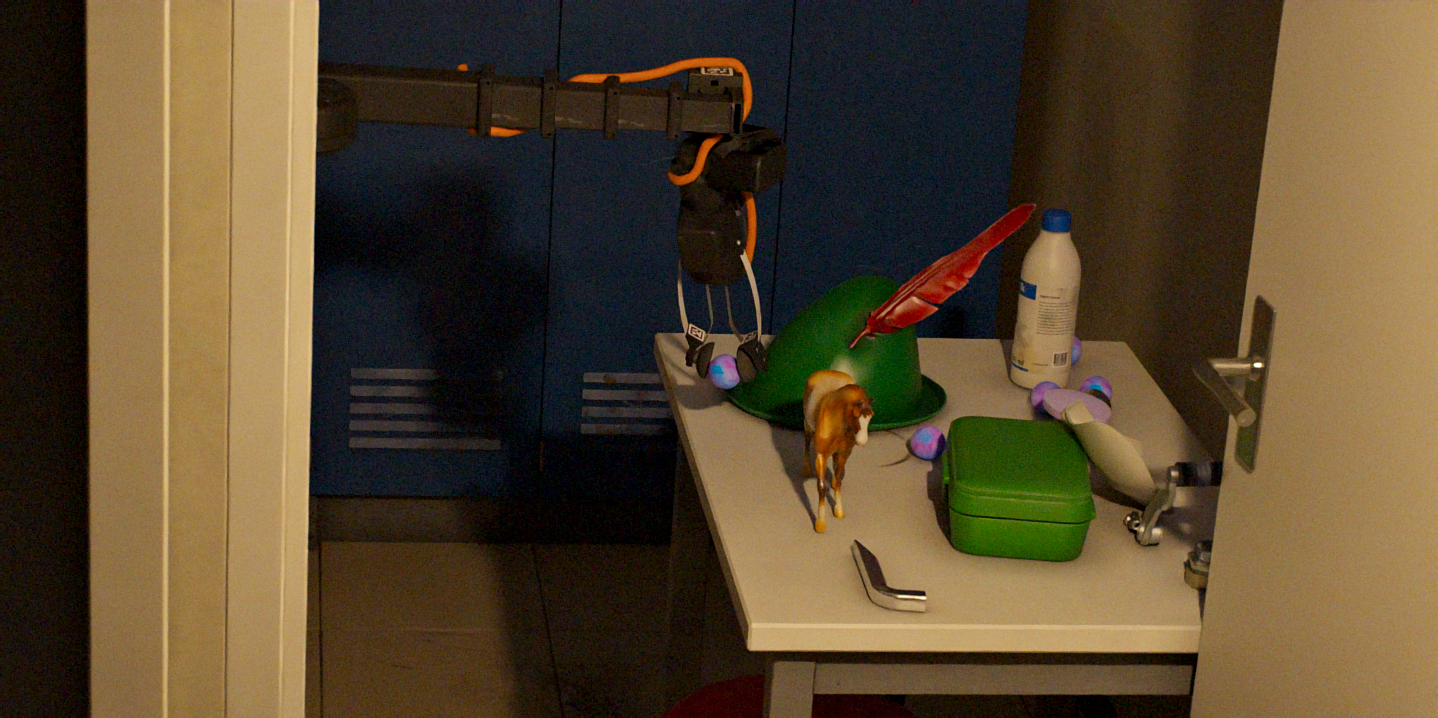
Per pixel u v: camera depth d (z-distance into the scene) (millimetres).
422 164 4468
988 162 4578
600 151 4496
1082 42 4407
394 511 4713
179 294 1531
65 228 1512
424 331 4559
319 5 4367
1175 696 3894
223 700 1612
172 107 1497
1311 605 2530
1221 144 3741
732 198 3028
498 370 4595
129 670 1580
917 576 2874
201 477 1567
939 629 2772
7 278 1517
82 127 1495
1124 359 3506
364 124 4436
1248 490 2681
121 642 1574
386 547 4711
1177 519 3052
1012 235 4813
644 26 4438
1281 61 2605
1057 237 3333
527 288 4556
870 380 3241
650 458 4677
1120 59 4203
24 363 1533
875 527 2981
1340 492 2468
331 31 4382
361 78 2826
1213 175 3772
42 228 1510
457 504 4722
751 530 2954
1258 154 3598
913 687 2830
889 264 4615
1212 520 3056
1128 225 4149
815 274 4606
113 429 1533
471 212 4503
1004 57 4524
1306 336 2544
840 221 4581
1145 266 4064
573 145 4487
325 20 4375
